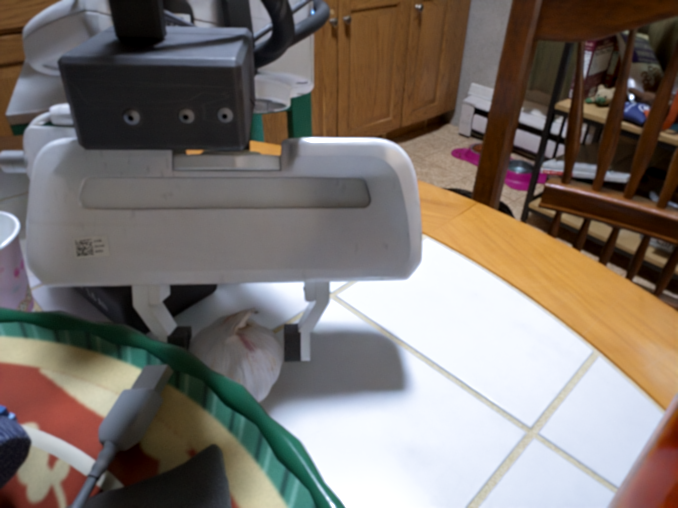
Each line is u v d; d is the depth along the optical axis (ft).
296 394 0.916
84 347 0.706
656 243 5.075
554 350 1.008
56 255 0.807
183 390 0.645
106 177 0.806
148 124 0.403
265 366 0.849
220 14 0.684
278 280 0.848
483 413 0.885
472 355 0.996
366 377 0.949
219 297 1.134
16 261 1.010
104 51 0.389
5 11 3.942
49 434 0.618
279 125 6.127
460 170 7.195
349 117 6.844
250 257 0.834
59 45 0.616
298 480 0.543
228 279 0.839
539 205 2.129
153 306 0.874
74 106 0.391
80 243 0.807
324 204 0.843
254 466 0.562
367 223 0.845
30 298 1.085
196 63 0.382
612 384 0.939
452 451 0.824
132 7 0.407
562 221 5.564
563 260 1.256
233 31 0.476
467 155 7.505
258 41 0.722
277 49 0.557
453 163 7.381
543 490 0.771
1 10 3.924
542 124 7.065
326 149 0.789
